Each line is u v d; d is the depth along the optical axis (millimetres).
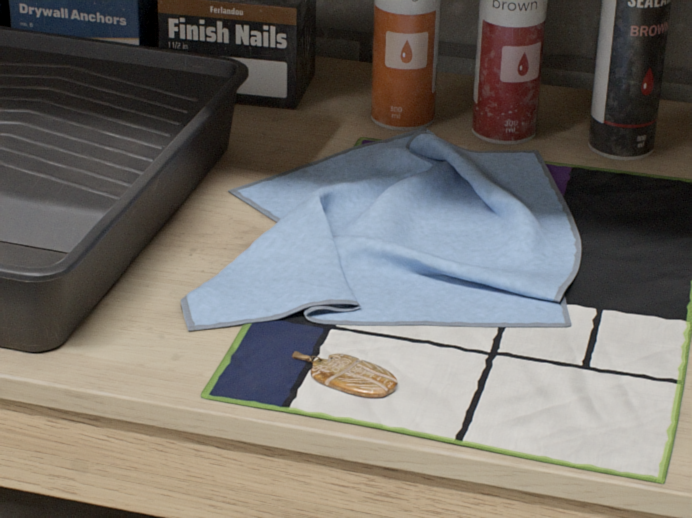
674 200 1201
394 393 978
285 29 1290
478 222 1162
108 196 1121
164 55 1252
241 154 1252
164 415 969
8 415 1007
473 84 1375
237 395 973
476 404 969
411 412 961
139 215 1089
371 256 1094
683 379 998
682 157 1265
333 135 1284
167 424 972
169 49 1256
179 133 1181
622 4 1202
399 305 1063
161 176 1111
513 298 1073
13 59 1267
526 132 1278
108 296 1068
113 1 1314
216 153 1223
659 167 1249
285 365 1001
